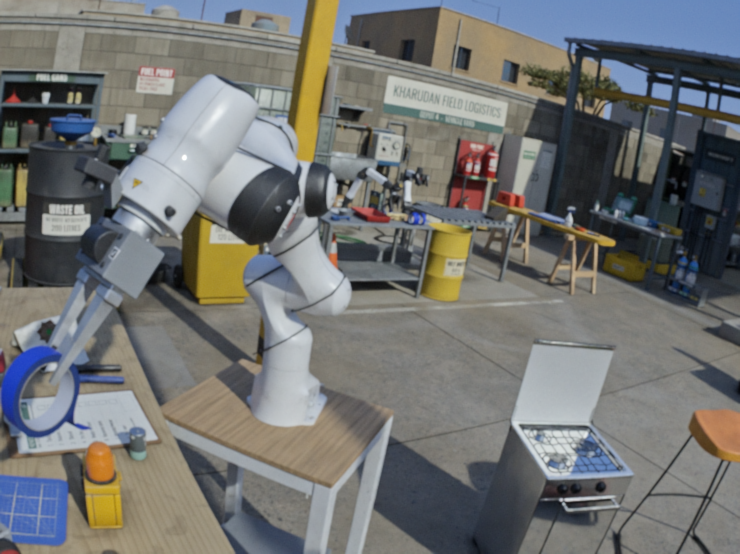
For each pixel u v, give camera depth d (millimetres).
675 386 3974
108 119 5995
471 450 2832
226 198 677
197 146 593
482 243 7939
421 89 7868
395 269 5215
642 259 7940
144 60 5973
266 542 1647
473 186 8815
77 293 598
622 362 4327
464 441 2910
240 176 676
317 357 3631
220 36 6312
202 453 2448
